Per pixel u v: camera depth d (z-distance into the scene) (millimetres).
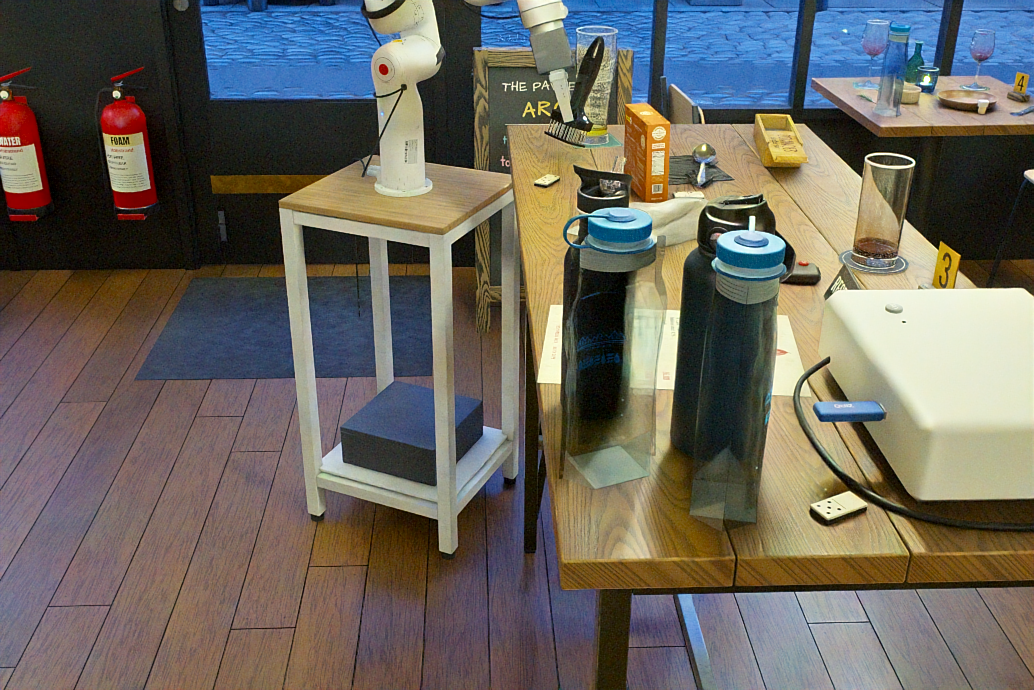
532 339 1328
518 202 1753
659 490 1018
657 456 1071
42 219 3998
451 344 2305
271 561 2527
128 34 3722
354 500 2750
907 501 1005
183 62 3792
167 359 3428
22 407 3162
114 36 3723
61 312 3750
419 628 2325
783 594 2433
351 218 2251
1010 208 4146
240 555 2547
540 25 1888
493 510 2715
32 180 3776
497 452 2703
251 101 3867
